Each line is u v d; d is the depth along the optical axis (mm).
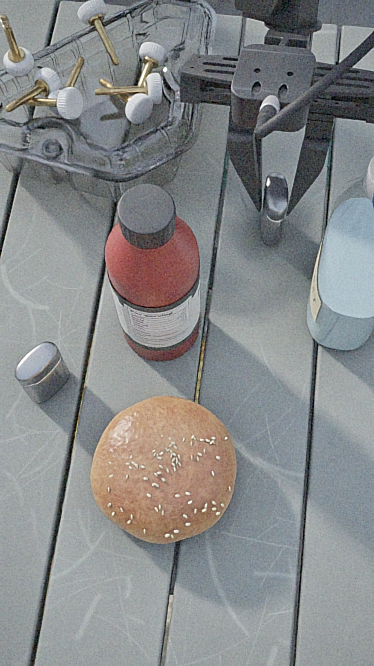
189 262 508
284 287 655
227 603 568
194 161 700
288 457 605
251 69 482
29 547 584
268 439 610
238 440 610
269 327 643
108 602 569
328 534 584
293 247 668
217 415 617
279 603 567
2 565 580
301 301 651
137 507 545
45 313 651
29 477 602
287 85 474
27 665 556
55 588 573
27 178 697
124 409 620
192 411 571
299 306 649
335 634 559
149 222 464
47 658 557
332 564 576
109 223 681
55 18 771
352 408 618
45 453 609
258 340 639
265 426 614
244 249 669
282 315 647
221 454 560
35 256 669
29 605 569
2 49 748
